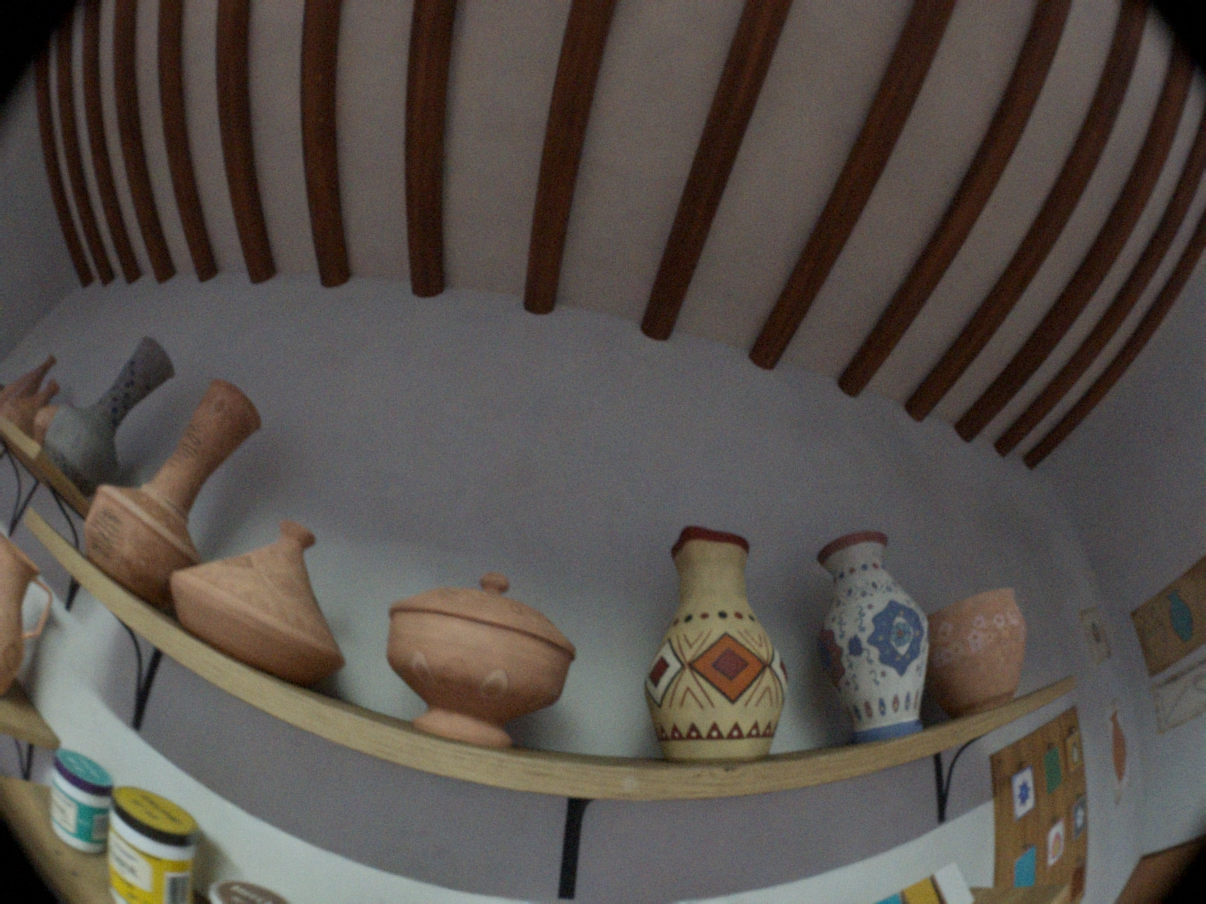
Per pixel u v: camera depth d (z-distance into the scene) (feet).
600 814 1.096
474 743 0.774
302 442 1.793
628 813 1.113
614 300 3.098
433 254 2.626
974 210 1.796
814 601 1.865
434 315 2.734
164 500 0.914
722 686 0.938
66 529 0.881
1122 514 2.448
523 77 1.789
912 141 1.735
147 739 0.639
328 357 2.234
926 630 1.137
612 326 3.090
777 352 3.059
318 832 0.773
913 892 0.796
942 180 1.873
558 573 1.706
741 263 2.741
